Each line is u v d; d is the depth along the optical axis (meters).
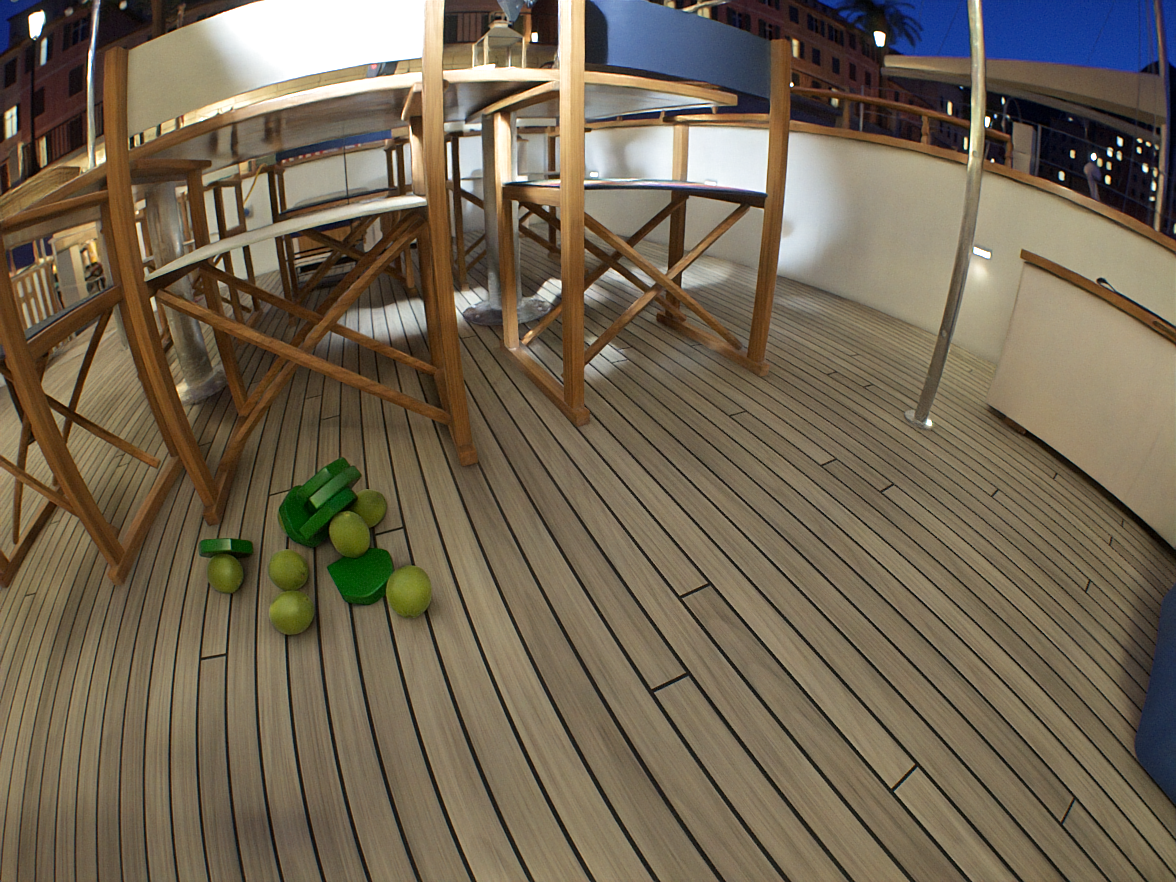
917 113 1.266
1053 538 0.615
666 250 2.559
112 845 0.166
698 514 0.740
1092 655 0.380
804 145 1.756
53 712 0.261
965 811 0.279
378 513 0.679
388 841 0.312
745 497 0.773
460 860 0.307
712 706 0.465
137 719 0.331
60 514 0.615
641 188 0.807
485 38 0.997
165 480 0.726
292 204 2.619
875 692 0.449
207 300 0.775
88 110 0.877
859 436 0.934
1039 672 0.398
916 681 0.449
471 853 0.315
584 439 0.919
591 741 0.433
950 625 0.510
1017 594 0.527
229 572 0.534
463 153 3.004
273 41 0.383
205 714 0.379
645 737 0.436
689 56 0.698
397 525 0.709
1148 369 0.510
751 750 0.412
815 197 1.842
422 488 0.788
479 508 0.750
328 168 2.612
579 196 0.733
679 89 0.966
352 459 0.856
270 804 0.311
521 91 0.930
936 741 0.370
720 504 0.759
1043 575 0.546
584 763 0.411
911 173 1.410
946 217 1.365
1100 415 0.675
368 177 2.790
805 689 0.470
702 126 2.144
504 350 1.251
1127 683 0.304
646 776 0.397
